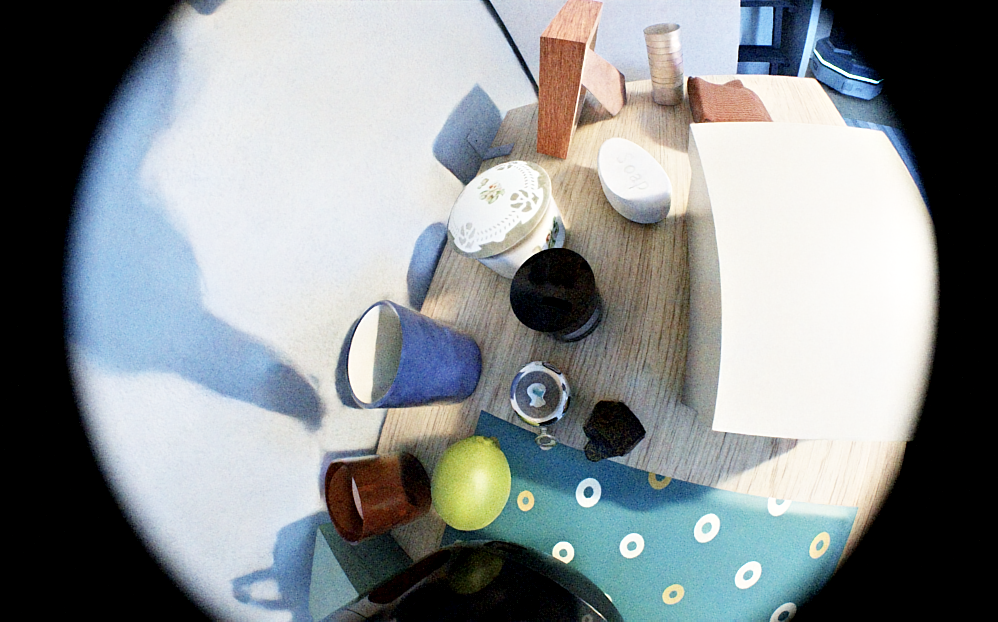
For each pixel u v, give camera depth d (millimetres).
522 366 186
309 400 198
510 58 365
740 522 76
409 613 54
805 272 54
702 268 113
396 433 242
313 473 196
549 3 251
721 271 74
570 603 67
